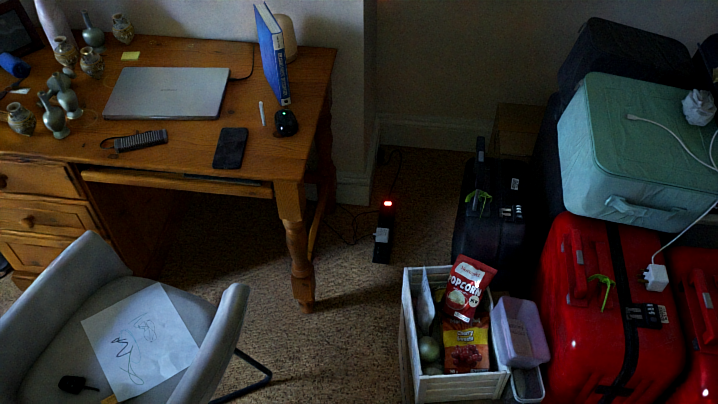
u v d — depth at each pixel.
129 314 1.547
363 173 2.304
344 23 1.816
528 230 1.663
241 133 1.590
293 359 1.981
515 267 1.727
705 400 1.239
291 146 1.570
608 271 1.374
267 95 1.710
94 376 1.435
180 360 1.462
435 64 2.323
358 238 2.310
